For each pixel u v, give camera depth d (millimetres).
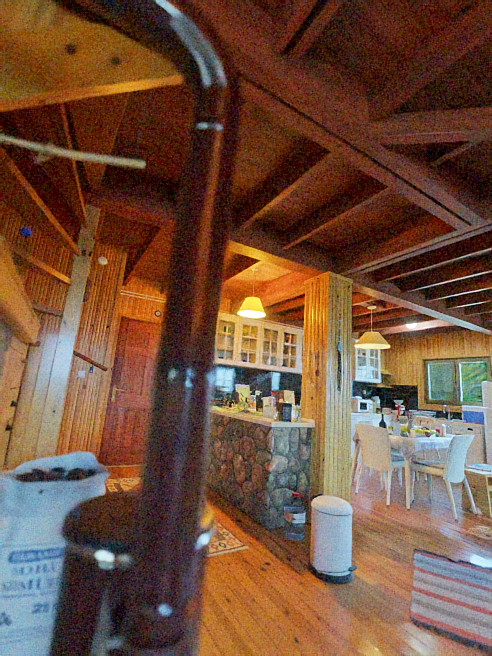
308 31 1176
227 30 1149
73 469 1357
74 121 1611
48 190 3226
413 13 1229
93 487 1285
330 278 3203
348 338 3218
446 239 2429
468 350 5835
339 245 3222
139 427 4444
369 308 4641
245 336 5101
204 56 746
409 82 1360
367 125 1533
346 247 3230
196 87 760
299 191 2415
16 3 1007
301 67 1338
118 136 2002
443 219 2152
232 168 742
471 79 1464
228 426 3472
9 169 1328
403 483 4467
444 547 2511
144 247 3393
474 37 1141
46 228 1848
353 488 4042
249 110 1543
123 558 649
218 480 3490
